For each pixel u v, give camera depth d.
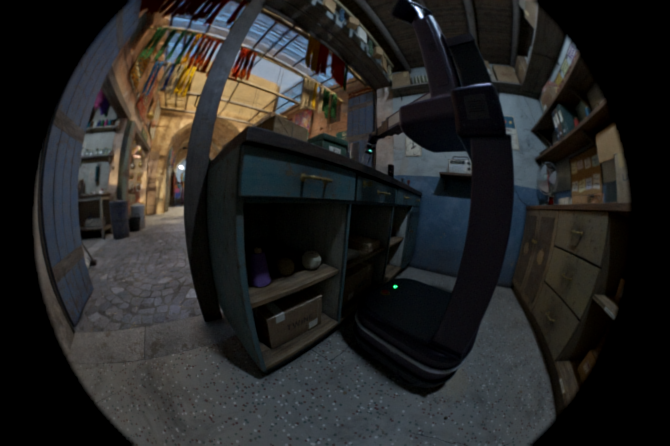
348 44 1.063
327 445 0.190
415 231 1.653
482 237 0.309
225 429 0.164
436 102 0.362
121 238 1.277
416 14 0.289
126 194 1.736
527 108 0.648
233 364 0.467
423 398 0.338
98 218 0.987
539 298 0.445
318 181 0.486
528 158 0.802
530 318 0.490
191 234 0.613
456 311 0.348
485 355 0.436
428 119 0.402
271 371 0.484
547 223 0.517
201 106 0.522
